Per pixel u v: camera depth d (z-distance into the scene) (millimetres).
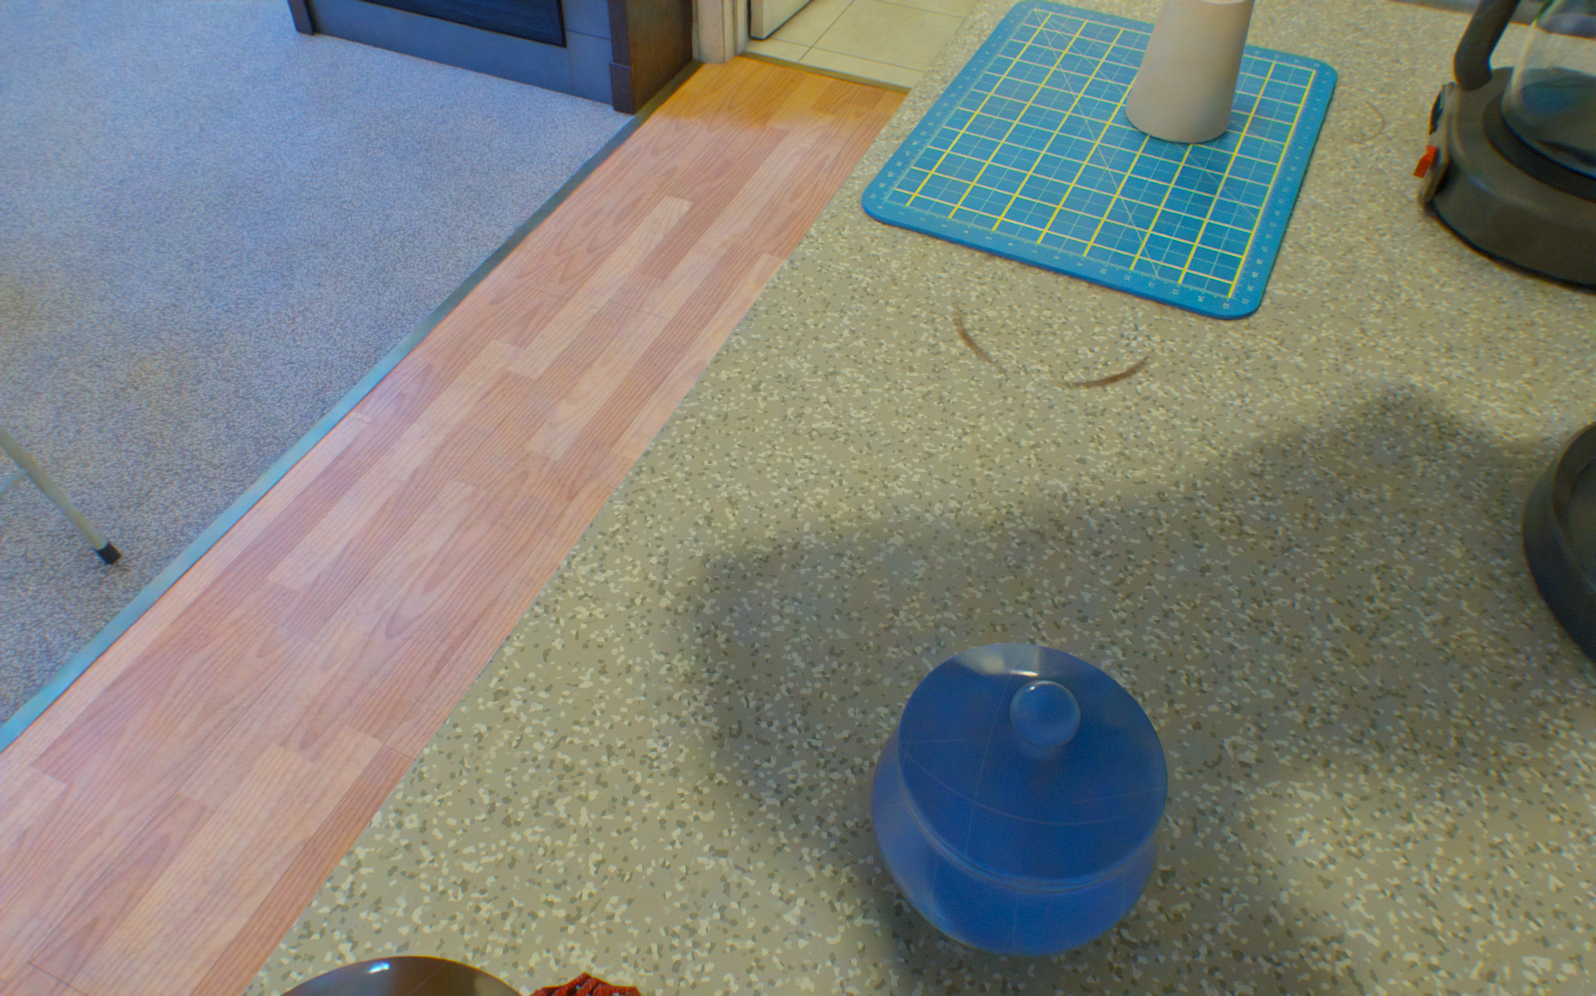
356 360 1952
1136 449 514
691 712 421
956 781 322
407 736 1462
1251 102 716
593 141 2430
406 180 2326
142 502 1731
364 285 2092
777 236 2201
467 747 411
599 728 416
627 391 1902
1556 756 410
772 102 2544
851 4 2875
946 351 558
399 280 2102
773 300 585
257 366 1940
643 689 427
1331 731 417
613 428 1843
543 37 2472
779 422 524
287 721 1476
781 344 561
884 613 451
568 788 400
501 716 419
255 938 1288
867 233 625
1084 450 513
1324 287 594
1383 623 449
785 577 463
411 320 2025
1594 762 409
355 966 240
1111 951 363
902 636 444
